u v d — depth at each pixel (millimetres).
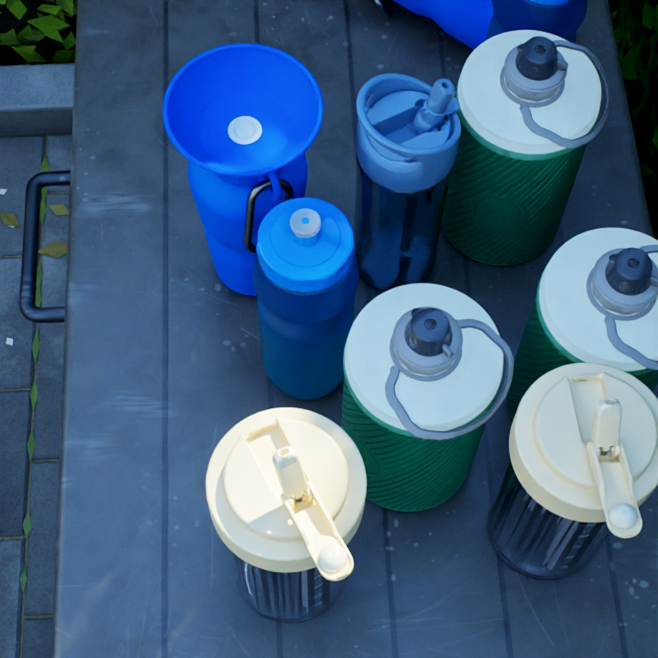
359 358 857
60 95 1788
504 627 971
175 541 997
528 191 994
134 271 1101
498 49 969
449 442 875
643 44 1688
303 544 788
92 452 1028
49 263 1740
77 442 1032
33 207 1143
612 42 1217
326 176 1145
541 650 963
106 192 1135
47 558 1561
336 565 751
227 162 913
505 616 974
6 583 1547
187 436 1035
